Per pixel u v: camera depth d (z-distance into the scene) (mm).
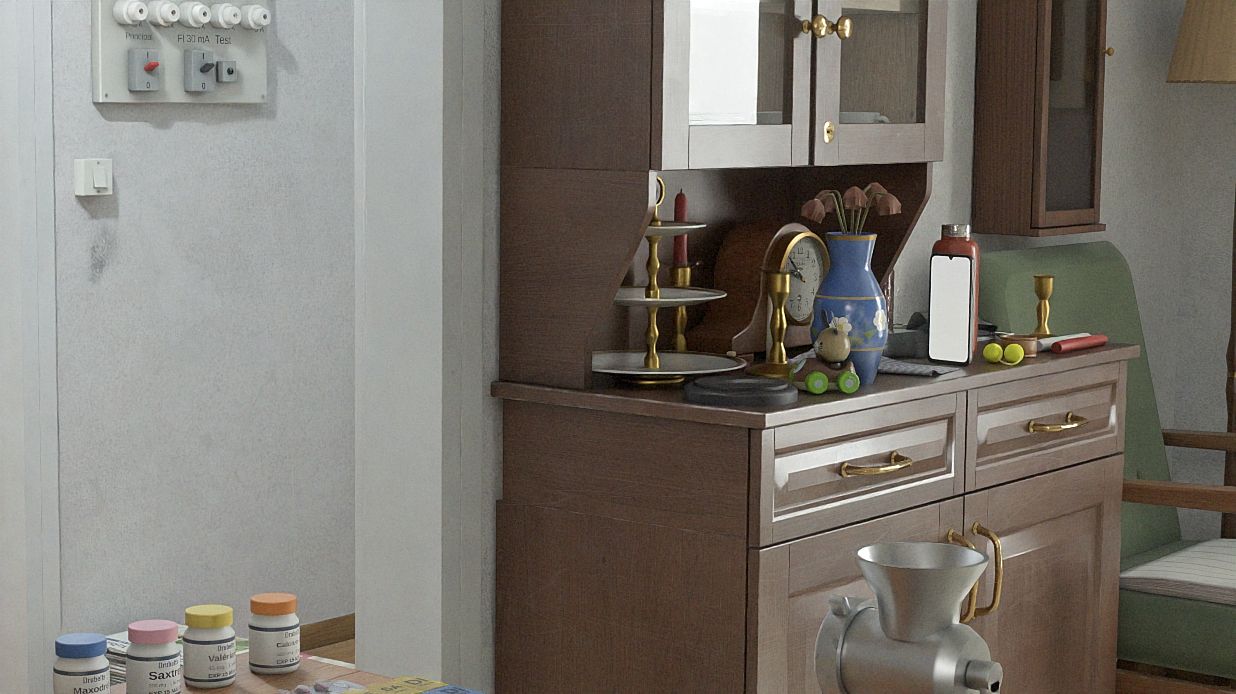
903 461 3139
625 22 3017
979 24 4201
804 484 3022
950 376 3307
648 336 3222
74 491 4683
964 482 3366
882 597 1595
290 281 5118
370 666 3239
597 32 3048
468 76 3104
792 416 2958
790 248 3483
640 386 3155
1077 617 3695
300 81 5095
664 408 3004
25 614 4600
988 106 4203
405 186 3122
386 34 3122
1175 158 4934
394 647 3206
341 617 5319
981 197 4227
